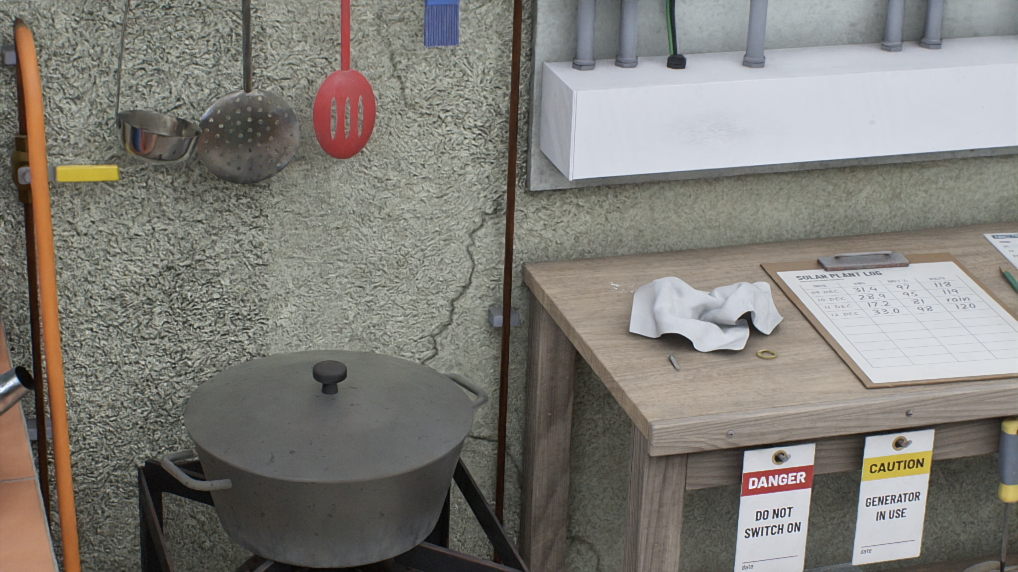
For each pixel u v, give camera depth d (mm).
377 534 2060
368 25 2229
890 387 2123
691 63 2296
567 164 2231
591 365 2186
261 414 2077
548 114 2278
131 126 2100
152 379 2312
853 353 2184
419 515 2085
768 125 2277
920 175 2504
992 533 2745
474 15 2258
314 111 2188
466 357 2418
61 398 2091
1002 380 2147
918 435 2138
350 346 2367
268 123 2171
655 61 2299
